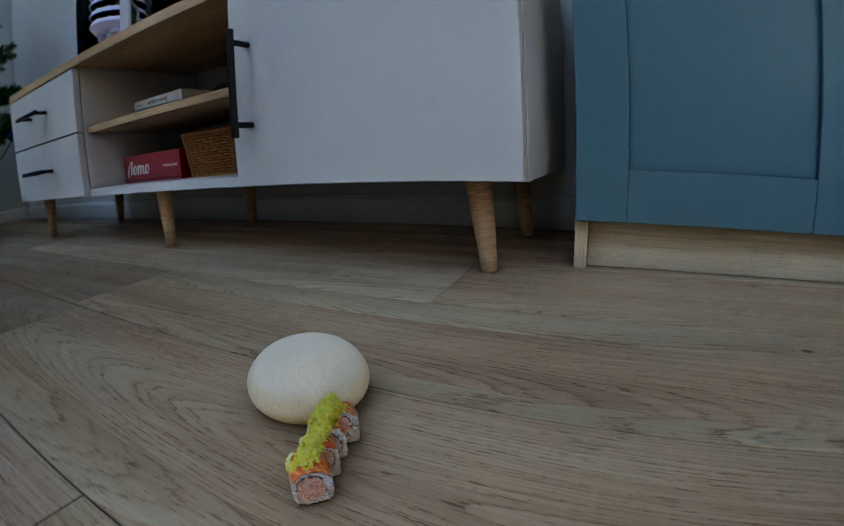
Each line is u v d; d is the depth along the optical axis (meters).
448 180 0.553
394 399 0.317
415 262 0.702
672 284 0.530
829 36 0.393
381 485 0.229
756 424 0.243
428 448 0.260
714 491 0.196
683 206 0.527
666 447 0.238
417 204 1.030
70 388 0.323
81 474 0.222
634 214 0.557
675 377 0.314
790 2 0.409
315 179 0.638
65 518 0.186
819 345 0.329
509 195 0.940
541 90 0.593
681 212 0.530
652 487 0.208
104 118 0.981
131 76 1.032
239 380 0.348
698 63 0.481
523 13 0.480
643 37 0.502
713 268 0.560
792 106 0.442
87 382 0.335
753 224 0.491
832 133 0.421
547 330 0.422
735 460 0.215
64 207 1.830
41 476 0.215
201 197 1.360
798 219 0.464
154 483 0.223
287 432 0.279
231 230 1.104
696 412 0.267
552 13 0.685
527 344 0.395
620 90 0.526
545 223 0.915
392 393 0.326
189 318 0.490
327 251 0.806
